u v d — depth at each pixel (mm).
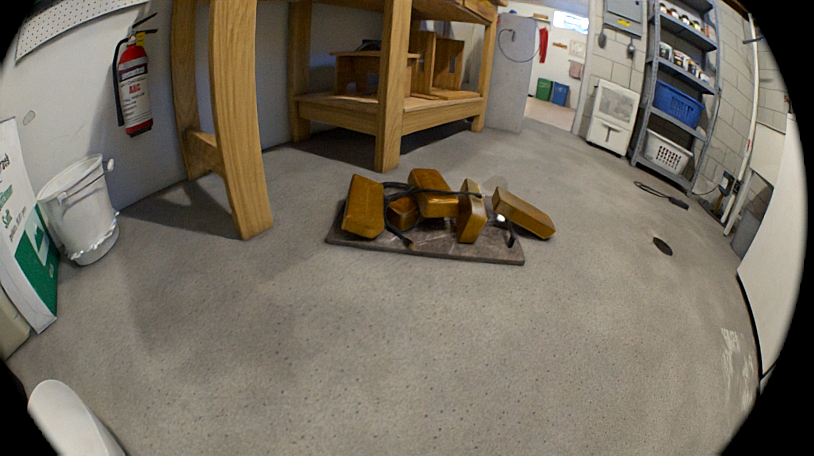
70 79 296
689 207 1010
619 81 1514
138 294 399
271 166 962
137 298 390
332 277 530
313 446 247
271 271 527
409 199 689
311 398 314
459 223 653
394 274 549
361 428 281
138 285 419
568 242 663
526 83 1461
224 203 731
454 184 909
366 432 276
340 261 571
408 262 581
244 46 398
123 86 453
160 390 249
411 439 268
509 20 1253
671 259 584
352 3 928
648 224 778
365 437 269
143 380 249
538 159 1235
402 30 703
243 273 511
